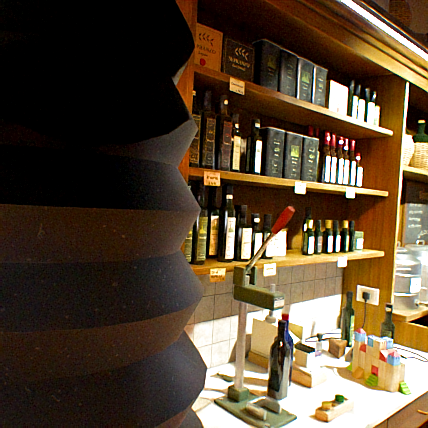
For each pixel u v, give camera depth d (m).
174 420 0.070
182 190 0.077
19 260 0.060
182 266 0.080
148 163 0.071
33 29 0.061
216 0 1.518
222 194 1.619
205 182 1.334
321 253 1.949
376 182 2.257
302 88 1.736
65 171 0.061
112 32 0.065
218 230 1.496
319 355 1.922
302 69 1.728
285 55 1.642
